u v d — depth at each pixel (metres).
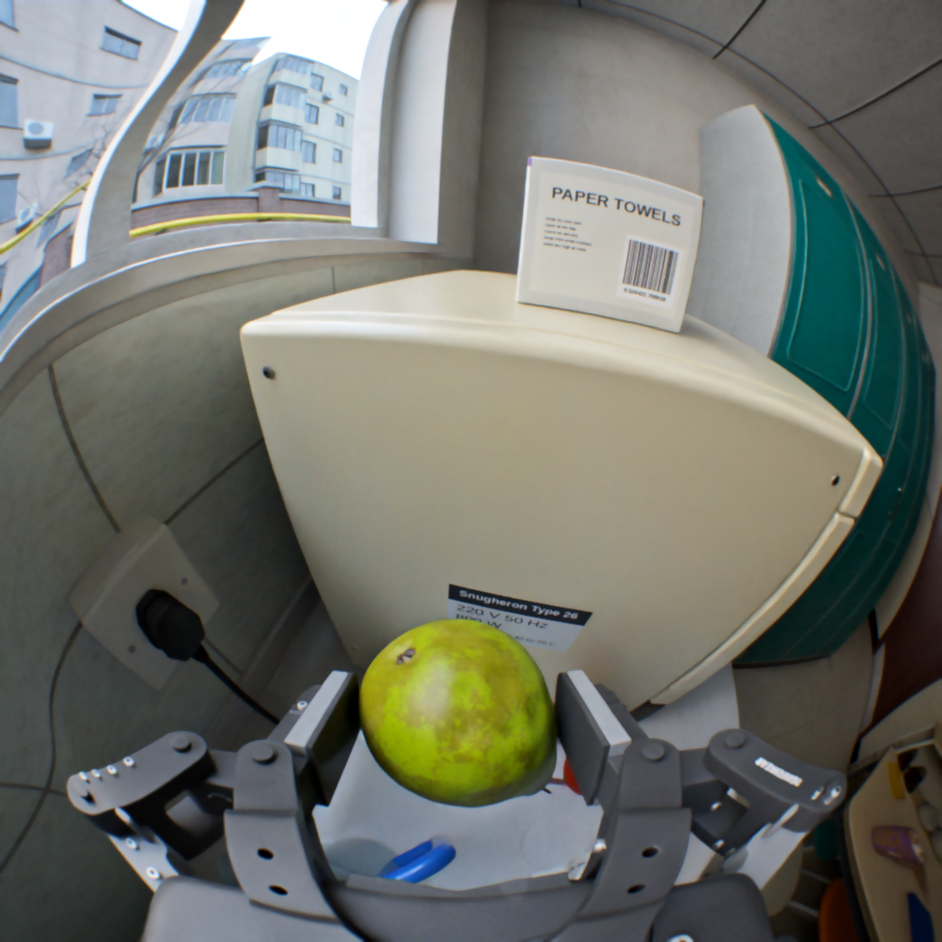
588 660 0.207
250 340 0.128
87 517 0.122
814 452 0.089
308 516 0.188
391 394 0.128
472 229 0.857
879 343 0.257
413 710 0.067
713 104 0.328
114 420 0.136
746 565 0.129
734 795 0.166
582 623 0.182
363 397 0.132
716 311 0.624
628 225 0.137
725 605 0.147
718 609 0.150
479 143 0.708
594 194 0.132
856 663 0.686
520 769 0.060
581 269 0.157
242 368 0.237
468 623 0.094
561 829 0.198
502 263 0.935
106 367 0.122
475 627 0.091
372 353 0.119
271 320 0.128
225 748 0.225
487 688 0.070
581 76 0.478
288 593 0.355
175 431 0.186
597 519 0.137
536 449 0.126
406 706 0.068
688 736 0.260
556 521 0.143
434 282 0.263
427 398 0.125
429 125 0.458
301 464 0.164
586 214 0.139
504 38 0.406
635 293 0.157
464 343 0.110
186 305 0.168
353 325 0.117
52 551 0.093
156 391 0.164
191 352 0.184
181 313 0.166
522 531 0.151
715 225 0.568
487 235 0.894
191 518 0.211
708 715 0.276
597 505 0.133
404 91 0.407
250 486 0.274
